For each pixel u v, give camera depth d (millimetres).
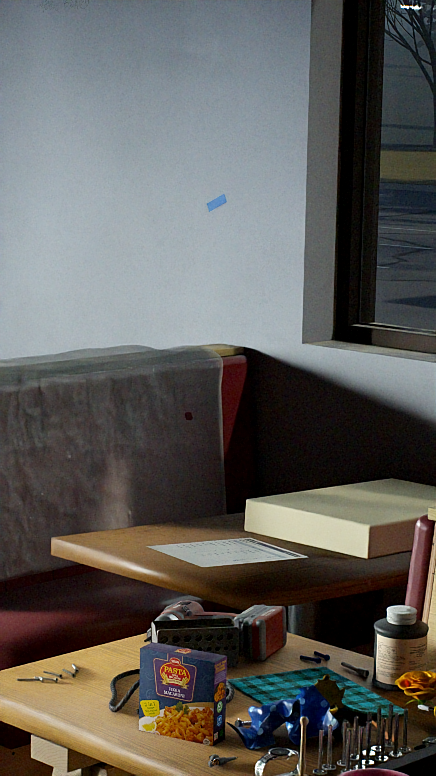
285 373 4967
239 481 4994
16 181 5706
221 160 5060
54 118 5547
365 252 4983
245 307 5050
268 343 5001
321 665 3088
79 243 5521
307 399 4918
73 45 5453
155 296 5305
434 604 3080
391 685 2960
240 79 4979
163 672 2714
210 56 5051
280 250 4935
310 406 4913
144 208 5302
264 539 4080
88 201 5473
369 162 4948
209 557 3854
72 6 5437
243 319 5060
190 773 2587
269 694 2918
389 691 2958
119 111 5337
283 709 2710
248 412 5016
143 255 5324
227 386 4957
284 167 4895
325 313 4966
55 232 5596
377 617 4817
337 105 4894
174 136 5184
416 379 4644
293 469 4981
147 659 2725
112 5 5314
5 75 5693
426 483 4654
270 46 4888
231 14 4979
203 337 5180
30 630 4064
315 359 4883
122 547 3905
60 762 2787
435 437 4618
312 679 2999
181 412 4835
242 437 5001
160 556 3837
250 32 4935
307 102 4814
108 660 3091
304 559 3891
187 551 3901
